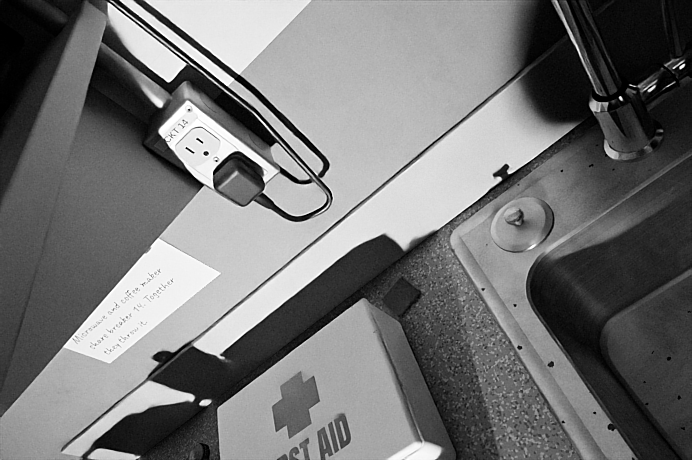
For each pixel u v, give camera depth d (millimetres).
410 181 560
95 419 712
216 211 531
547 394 447
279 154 505
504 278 531
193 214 527
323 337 557
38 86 294
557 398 440
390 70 476
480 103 526
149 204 370
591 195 515
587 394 428
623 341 591
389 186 557
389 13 441
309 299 648
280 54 440
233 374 712
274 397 561
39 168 218
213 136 420
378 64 469
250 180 432
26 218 195
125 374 666
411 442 430
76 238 290
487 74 505
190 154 425
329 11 427
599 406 418
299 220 489
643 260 558
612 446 399
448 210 605
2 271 172
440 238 616
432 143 544
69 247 282
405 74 482
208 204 523
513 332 494
